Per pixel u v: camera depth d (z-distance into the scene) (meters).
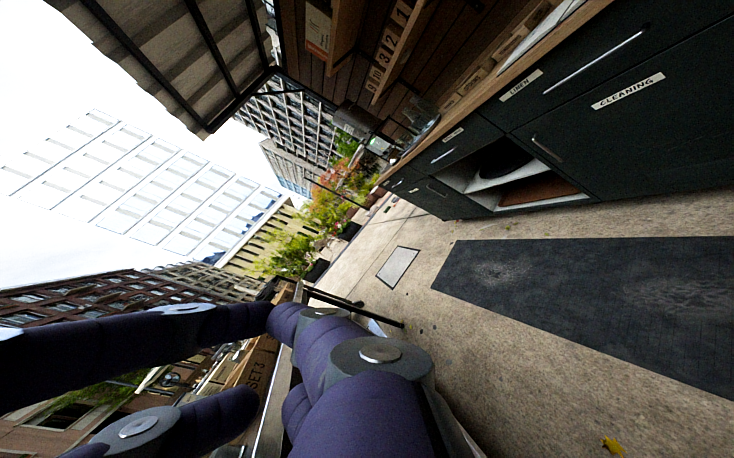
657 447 0.469
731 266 0.551
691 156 0.542
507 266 1.108
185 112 1.169
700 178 0.583
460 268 1.393
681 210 0.709
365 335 0.051
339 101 1.562
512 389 0.745
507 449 0.654
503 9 0.752
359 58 1.162
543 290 0.884
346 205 10.178
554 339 0.746
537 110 0.586
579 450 0.548
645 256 0.700
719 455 0.415
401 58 0.921
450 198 1.323
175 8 0.859
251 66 1.386
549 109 0.571
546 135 0.648
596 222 0.903
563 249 0.934
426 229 2.264
